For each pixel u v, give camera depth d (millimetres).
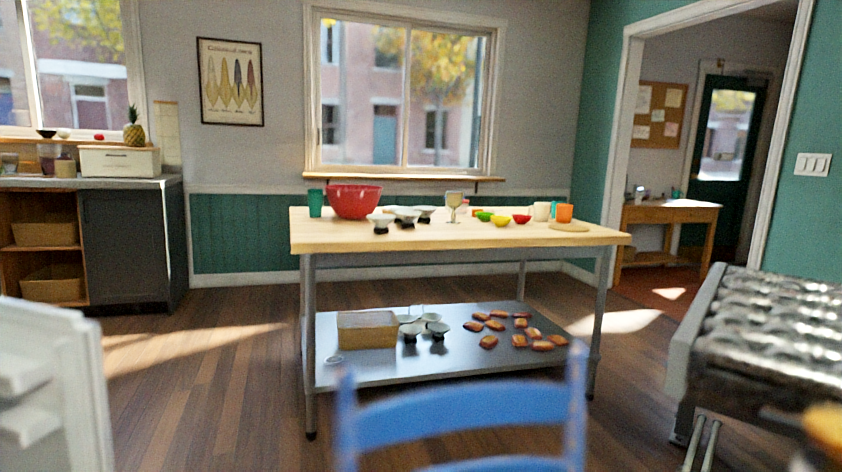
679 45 4540
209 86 3456
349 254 1779
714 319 1338
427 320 2393
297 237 1735
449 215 2426
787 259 2585
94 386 1042
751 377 1202
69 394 1025
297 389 2274
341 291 3762
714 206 4338
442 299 3669
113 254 2953
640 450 1923
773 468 1855
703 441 2004
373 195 2138
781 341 1232
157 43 3310
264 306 3361
